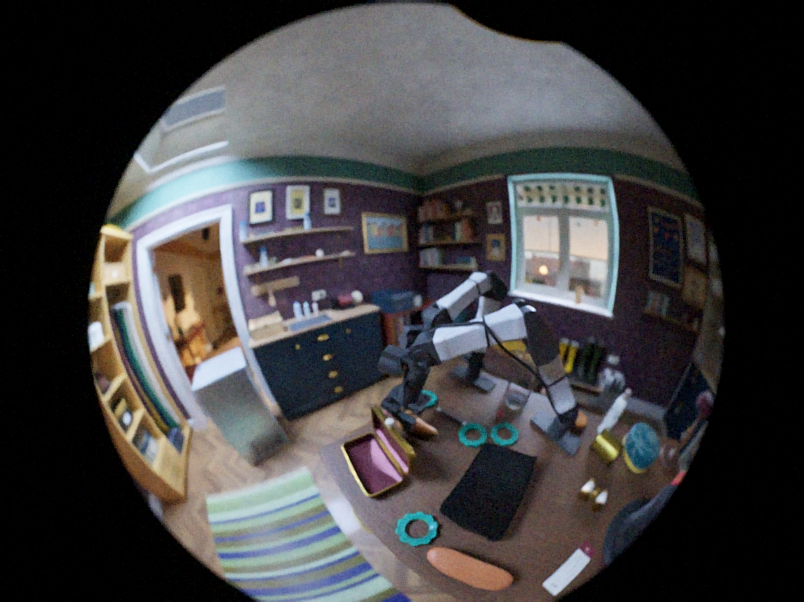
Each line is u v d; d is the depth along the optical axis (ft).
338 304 5.693
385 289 7.807
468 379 2.262
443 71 1.280
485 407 1.803
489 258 6.411
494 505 0.675
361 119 3.177
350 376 5.838
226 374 2.530
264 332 3.857
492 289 1.826
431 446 1.422
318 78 1.099
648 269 1.835
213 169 2.013
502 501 0.683
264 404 3.310
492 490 0.788
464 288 1.785
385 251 7.216
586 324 4.159
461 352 1.159
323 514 2.080
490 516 0.610
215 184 2.339
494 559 0.327
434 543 0.558
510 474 0.866
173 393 2.261
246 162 2.760
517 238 5.789
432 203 6.939
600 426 0.952
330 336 5.118
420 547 0.536
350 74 1.245
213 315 11.271
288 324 4.920
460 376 2.354
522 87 1.126
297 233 4.622
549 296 5.457
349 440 1.413
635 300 2.497
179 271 5.240
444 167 6.380
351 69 1.085
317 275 5.752
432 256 7.942
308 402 4.954
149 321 1.534
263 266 4.178
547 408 1.554
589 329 4.090
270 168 3.441
